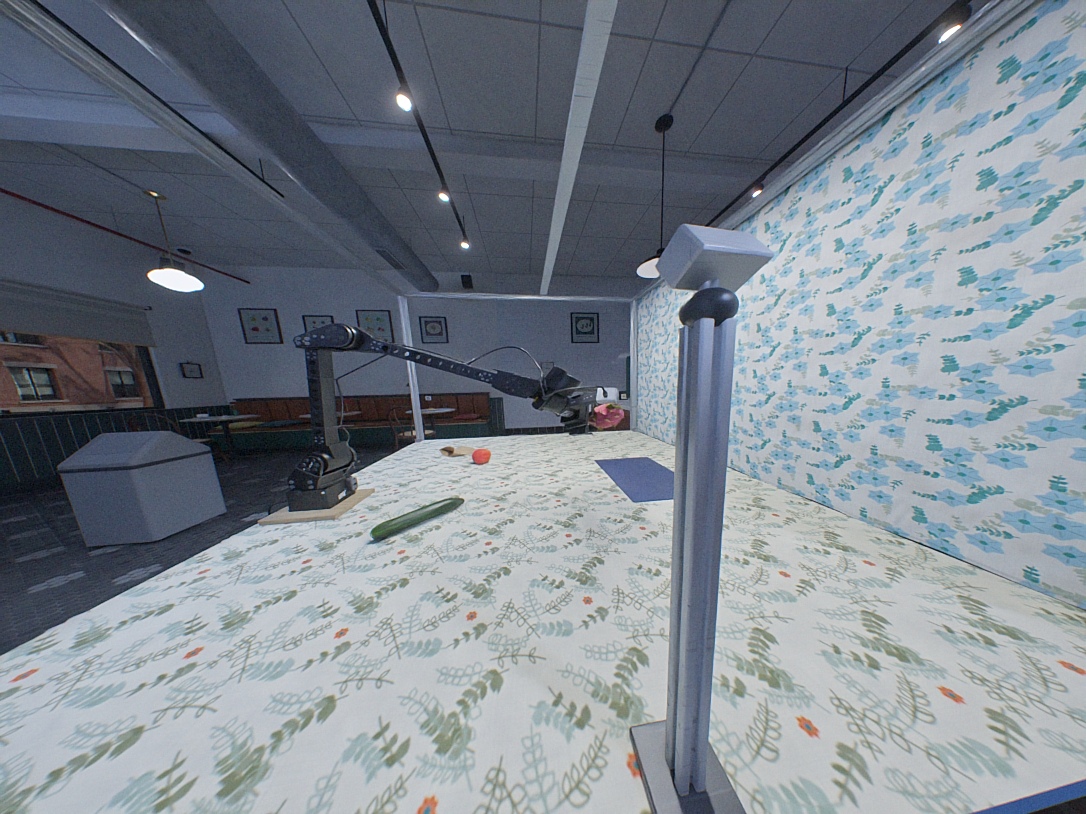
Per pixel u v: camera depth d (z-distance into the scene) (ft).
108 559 4.412
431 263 12.415
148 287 10.447
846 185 1.708
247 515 5.876
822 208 1.843
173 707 0.784
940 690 0.782
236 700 0.798
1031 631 0.955
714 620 0.510
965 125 1.247
